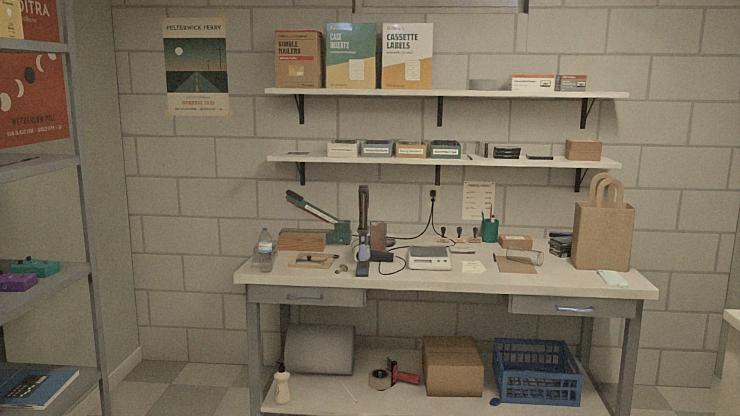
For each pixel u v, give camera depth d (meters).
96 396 2.720
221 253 2.993
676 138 2.683
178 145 2.887
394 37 2.573
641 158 2.717
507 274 2.293
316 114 2.798
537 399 2.471
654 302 2.861
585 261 2.347
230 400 2.783
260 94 2.800
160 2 2.743
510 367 2.795
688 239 2.780
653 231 2.786
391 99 2.753
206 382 2.946
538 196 2.795
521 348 2.969
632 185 2.746
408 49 2.577
